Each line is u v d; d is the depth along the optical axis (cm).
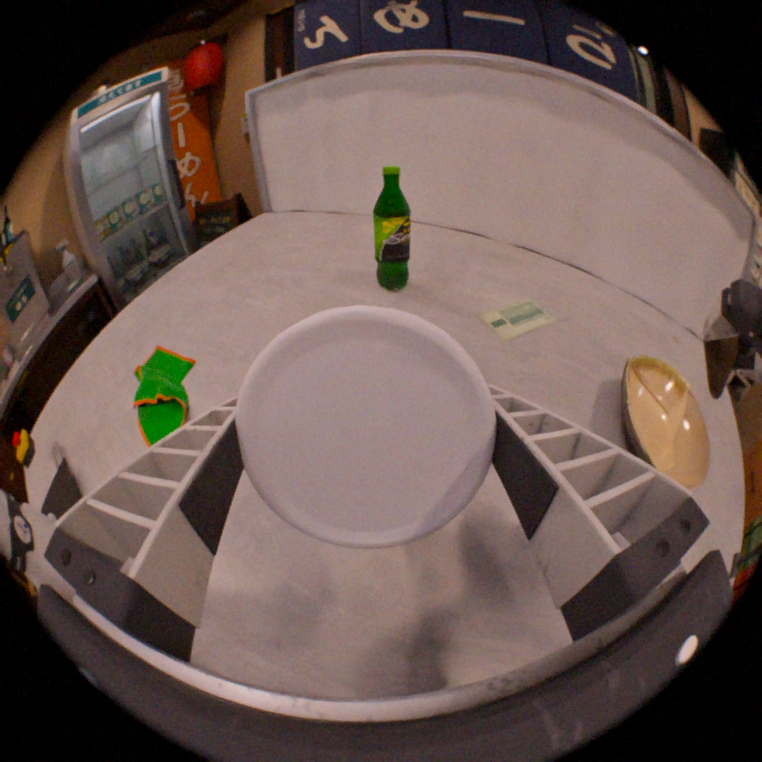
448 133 52.7
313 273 57.7
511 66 28.8
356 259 61.1
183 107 75.5
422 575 22.6
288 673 14.8
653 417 30.8
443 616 19.6
